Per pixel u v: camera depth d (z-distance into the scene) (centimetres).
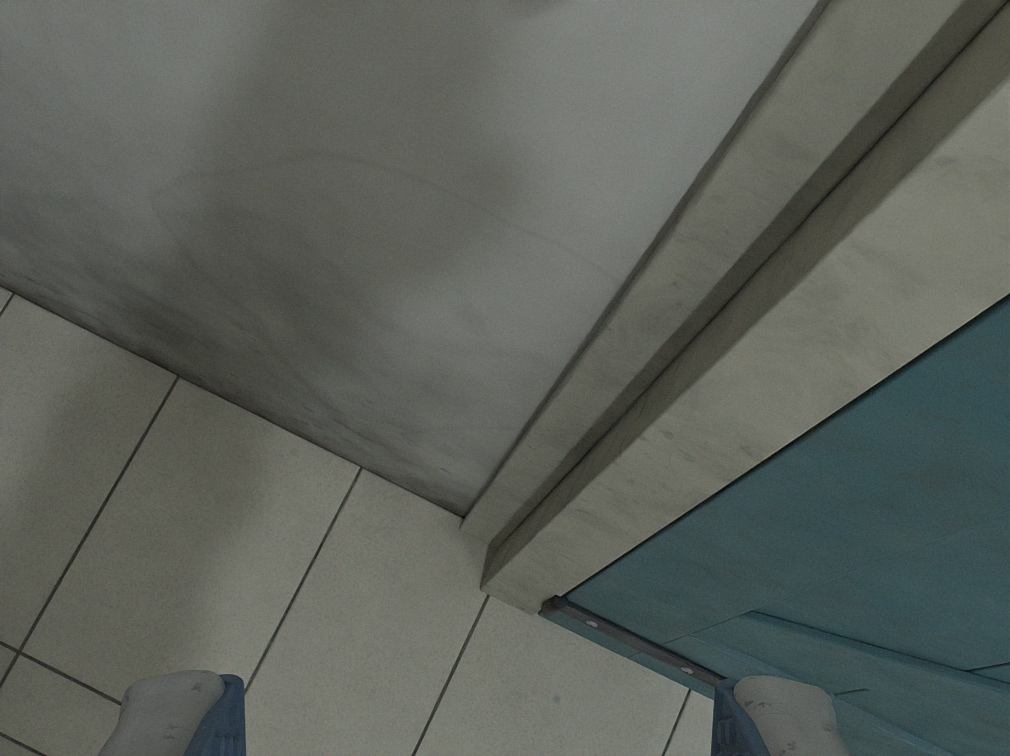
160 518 137.6
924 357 56.8
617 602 120.0
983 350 54.0
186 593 135.8
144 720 14.3
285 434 142.5
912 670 99.4
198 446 140.5
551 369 93.9
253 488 140.2
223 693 15.1
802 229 59.9
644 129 61.9
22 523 135.0
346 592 138.7
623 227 71.2
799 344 60.1
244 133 81.2
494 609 140.8
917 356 57.7
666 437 77.6
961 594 82.9
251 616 136.2
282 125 77.9
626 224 70.7
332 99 72.5
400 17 62.4
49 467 137.1
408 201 79.8
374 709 135.6
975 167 43.5
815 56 49.7
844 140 53.5
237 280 106.2
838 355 59.4
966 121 41.7
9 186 110.2
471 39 61.5
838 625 100.3
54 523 135.5
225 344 123.9
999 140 41.8
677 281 70.7
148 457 139.2
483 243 80.4
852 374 60.4
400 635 138.3
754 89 55.6
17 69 87.4
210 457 140.3
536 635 140.8
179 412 141.2
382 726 135.3
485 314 90.2
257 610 136.5
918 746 120.6
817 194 57.8
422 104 68.8
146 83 80.8
